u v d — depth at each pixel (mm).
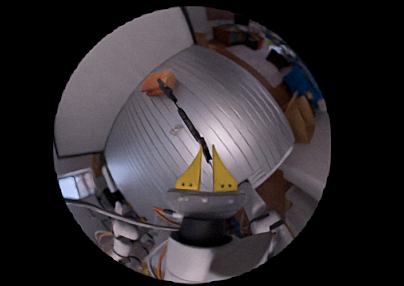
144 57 330
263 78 829
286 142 317
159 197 552
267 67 725
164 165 516
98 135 561
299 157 363
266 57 611
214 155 131
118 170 680
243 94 378
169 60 482
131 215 204
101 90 285
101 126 535
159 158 521
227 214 62
